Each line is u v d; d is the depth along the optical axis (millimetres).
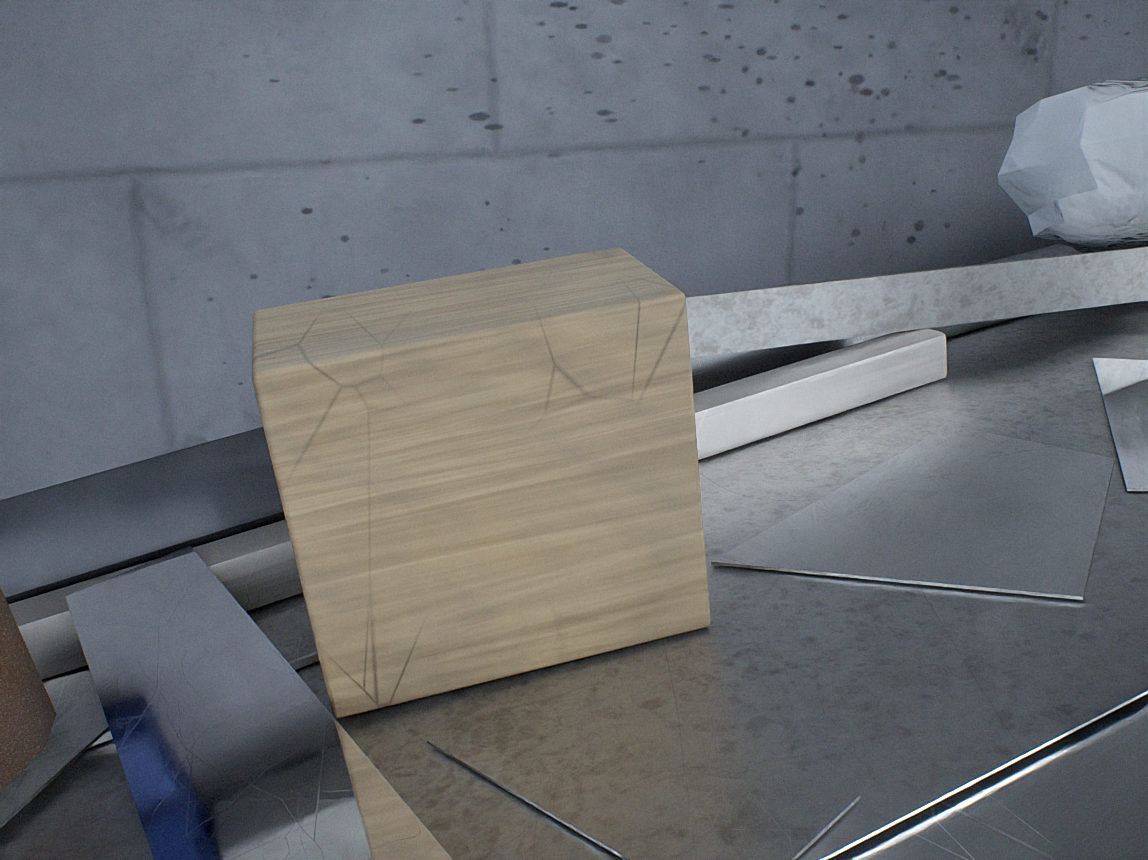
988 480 460
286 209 622
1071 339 614
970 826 286
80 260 593
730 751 322
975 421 525
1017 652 348
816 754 316
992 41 751
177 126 591
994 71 758
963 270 582
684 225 710
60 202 582
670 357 345
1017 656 346
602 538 361
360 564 343
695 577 376
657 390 348
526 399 337
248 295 628
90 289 599
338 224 635
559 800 309
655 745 330
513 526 352
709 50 683
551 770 322
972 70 751
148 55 577
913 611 379
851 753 314
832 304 564
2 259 580
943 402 553
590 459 350
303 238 630
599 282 360
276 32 595
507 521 350
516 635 366
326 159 622
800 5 695
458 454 338
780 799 297
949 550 410
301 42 601
